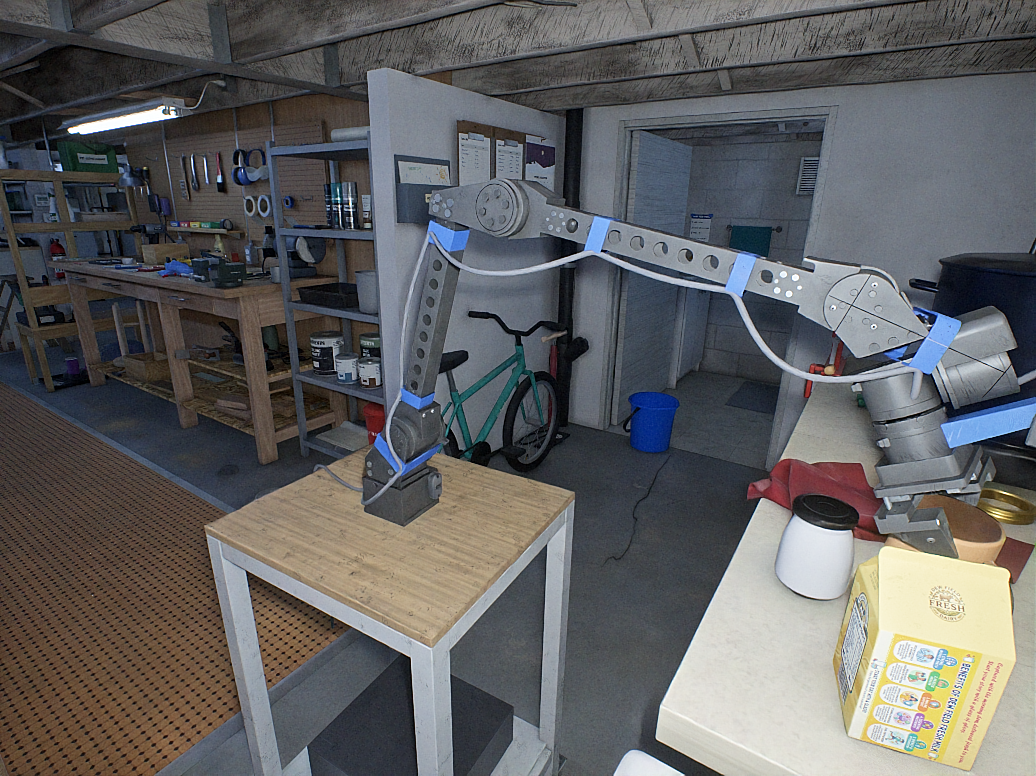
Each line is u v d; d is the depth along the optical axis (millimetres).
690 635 1694
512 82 2234
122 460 2776
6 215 3404
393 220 2035
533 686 1505
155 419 3330
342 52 2114
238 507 2375
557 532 1009
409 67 1958
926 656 369
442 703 711
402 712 1136
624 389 3313
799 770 385
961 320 462
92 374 3881
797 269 512
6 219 3407
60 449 2888
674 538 2198
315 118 2706
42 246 4834
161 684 1479
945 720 377
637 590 1894
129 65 2174
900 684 381
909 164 2143
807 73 2035
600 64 2018
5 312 4385
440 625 680
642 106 2661
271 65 1964
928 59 1831
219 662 1557
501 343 2783
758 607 547
